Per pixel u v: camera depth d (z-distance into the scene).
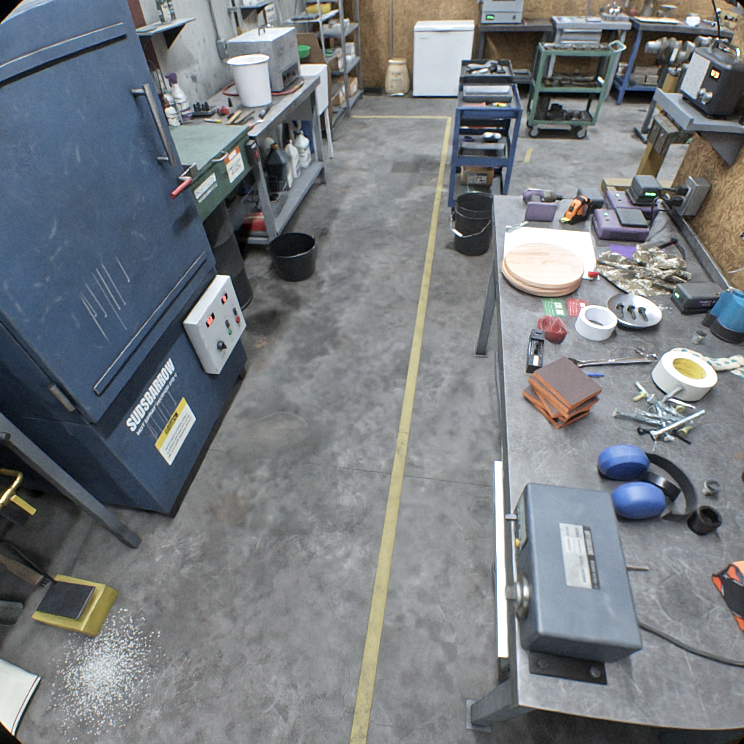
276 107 2.892
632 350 1.151
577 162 4.269
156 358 1.562
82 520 1.822
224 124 2.681
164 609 1.567
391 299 2.812
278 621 1.529
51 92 0.998
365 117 5.531
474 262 3.075
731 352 1.131
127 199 1.291
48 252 1.044
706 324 1.199
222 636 1.500
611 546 0.676
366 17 5.877
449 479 1.899
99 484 1.622
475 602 1.548
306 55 4.076
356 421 2.139
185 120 2.727
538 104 4.558
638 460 0.829
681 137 2.933
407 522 1.769
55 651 1.475
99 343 1.239
